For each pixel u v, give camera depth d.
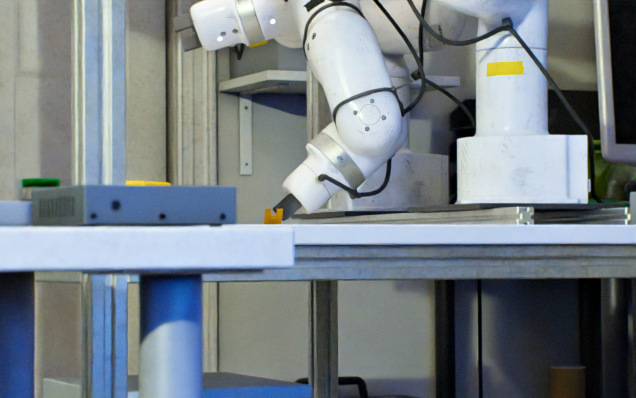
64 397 2.366
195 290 1.177
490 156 2.088
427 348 3.837
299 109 3.743
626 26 2.905
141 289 1.178
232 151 3.684
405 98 2.453
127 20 3.641
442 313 3.758
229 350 3.667
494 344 3.898
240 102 3.689
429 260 1.845
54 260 1.097
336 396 2.782
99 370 1.703
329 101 2.165
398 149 2.227
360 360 3.777
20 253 1.090
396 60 2.465
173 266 1.126
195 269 1.148
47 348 3.557
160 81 3.662
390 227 1.810
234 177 3.683
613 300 2.902
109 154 1.706
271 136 3.717
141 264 1.118
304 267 1.786
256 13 2.319
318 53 2.172
